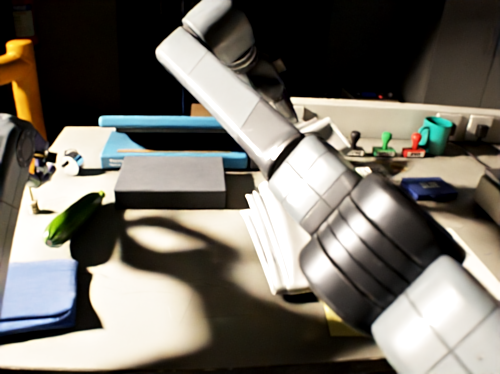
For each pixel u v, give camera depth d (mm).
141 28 2699
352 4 2665
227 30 574
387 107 1167
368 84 2868
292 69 2956
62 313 544
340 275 296
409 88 2763
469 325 232
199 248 723
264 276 671
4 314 526
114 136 1003
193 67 533
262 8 2718
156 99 2963
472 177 1036
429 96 2580
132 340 540
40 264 617
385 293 285
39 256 669
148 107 2986
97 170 940
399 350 257
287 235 682
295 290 617
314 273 310
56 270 612
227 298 623
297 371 532
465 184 999
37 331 535
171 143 986
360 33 2771
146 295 616
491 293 266
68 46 2606
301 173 385
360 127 1190
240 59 640
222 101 484
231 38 586
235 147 988
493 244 780
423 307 259
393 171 1033
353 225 301
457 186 986
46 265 617
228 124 467
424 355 244
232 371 517
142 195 798
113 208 811
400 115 1183
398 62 2902
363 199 306
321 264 309
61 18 2509
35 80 1229
